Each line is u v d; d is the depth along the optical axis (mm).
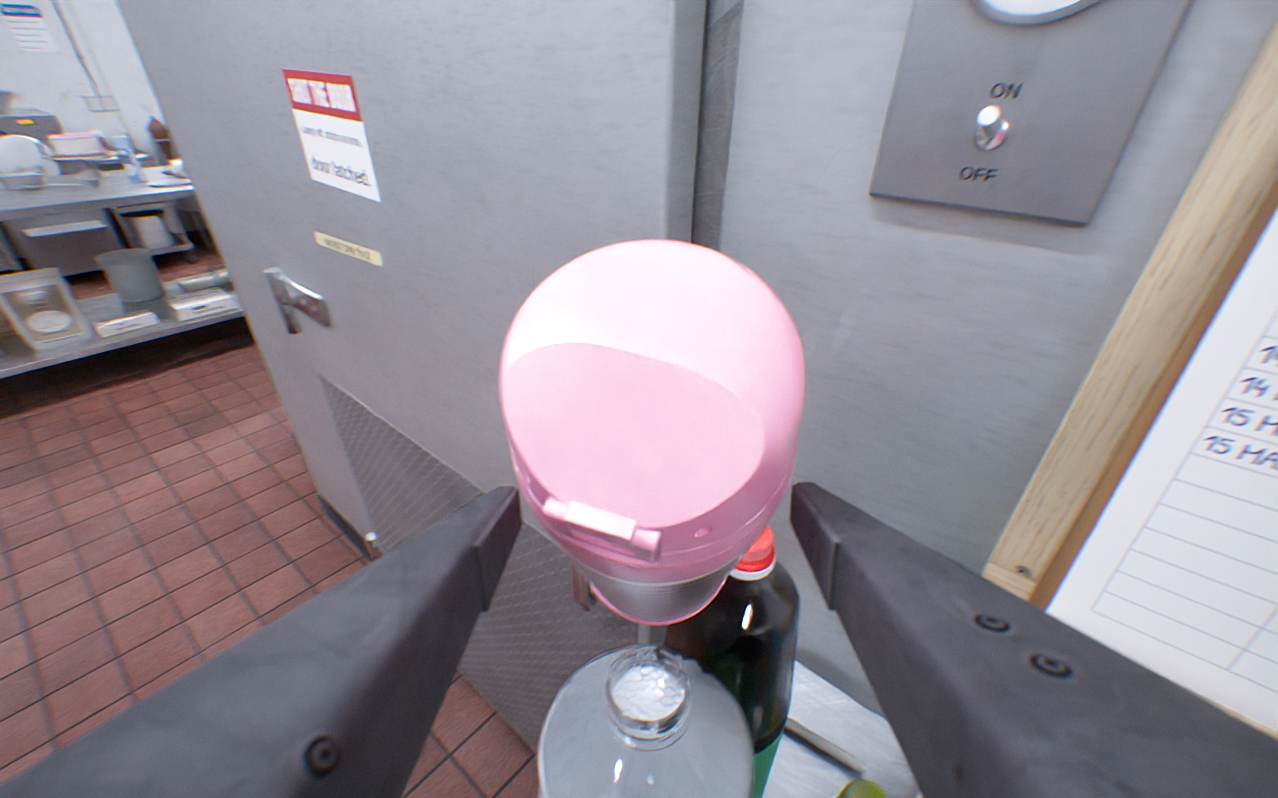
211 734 54
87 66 4144
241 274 1455
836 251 391
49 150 3682
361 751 59
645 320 96
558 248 518
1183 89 254
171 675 1506
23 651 1562
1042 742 51
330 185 783
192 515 2040
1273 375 249
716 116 407
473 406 775
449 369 777
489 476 838
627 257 105
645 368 93
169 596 1732
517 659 1116
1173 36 243
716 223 444
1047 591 335
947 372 376
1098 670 60
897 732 74
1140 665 61
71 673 1508
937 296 360
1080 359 323
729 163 417
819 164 374
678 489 95
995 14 274
